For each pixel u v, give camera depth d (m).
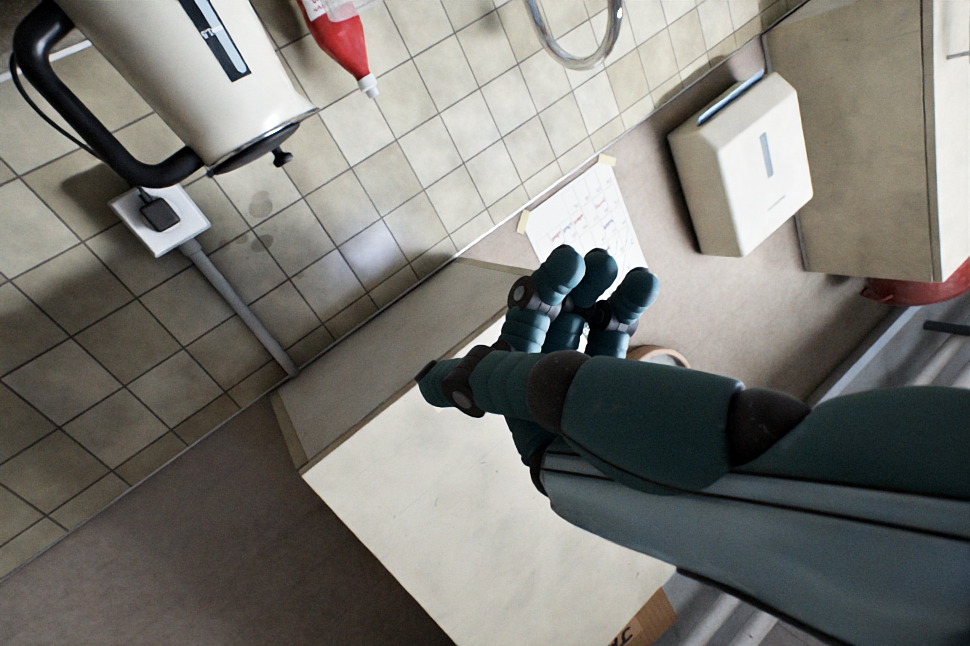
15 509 0.765
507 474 0.781
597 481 0.102
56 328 0.740
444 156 0.962
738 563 0.080
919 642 0.064
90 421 0.784
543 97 1.035
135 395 0.804
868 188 1.321
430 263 0.994
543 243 1.118
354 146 0.881
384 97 0.887
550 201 1.104
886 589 0.064
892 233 1.345
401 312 0.919
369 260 0.935
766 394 0.085
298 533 0.992
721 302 1.457
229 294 0.815
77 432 0.779
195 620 0.934
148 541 0.867
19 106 0.677
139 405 0.809
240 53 0.478
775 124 1.192
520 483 0.797
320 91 0.837
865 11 1.116
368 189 0.907
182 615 0.921
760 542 0.075
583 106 1.085
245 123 0.493
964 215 1.299
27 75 0.456
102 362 0.774
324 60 0.831
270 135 0.512
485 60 0.960
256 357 0.877
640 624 1.101
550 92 1.040
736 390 0.093
